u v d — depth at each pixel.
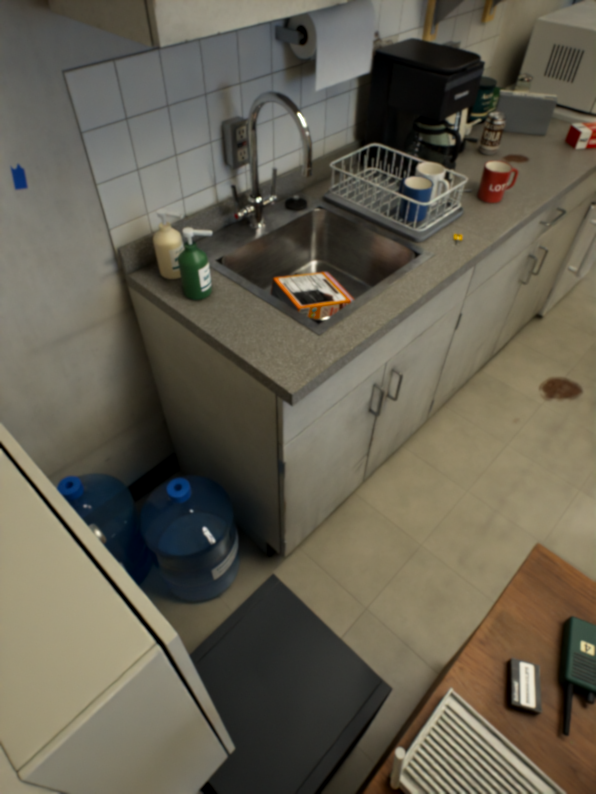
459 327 1.701
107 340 1.406
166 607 1.638
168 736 0.276
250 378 1.123
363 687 1.046
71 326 1.298
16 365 1.243
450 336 1.682
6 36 0.891
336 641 1.104
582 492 1.938
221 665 1.071
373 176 1.666
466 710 0.785
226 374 1.199
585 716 0.807
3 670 0.200
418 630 1.599
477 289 1.628
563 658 0.850
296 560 1.747
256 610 1.146
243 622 1.129
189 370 1.349
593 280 2.853
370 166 1.697
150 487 1.918
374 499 1.909
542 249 1.942
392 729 1.423
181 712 0.270
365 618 1.622
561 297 2.649
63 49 0.963
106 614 0.215
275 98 1.153
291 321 1.181
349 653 1.089
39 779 0.187
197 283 1.192
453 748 0.753
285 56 1.330
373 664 1.533
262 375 1.076
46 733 0.187
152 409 1.697
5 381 1.245
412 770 0.726
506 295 1.915
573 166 1.740
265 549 1.741
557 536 1.817
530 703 0.799
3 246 1.073
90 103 1.043
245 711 1.015
